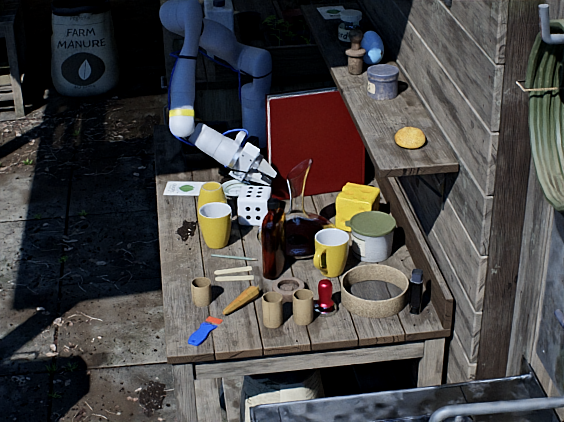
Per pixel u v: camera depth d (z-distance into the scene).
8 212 4.657
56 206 4.699
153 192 4.798
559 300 2.008
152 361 3.687
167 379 3.594
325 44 3.018
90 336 3.819
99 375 3.615
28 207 4.695
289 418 2.092
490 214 2.197
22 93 5.560
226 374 2.482
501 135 2.107
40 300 4.026
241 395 2.781
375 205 2.874
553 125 1.786
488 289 2.294
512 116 2.088
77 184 4.887
